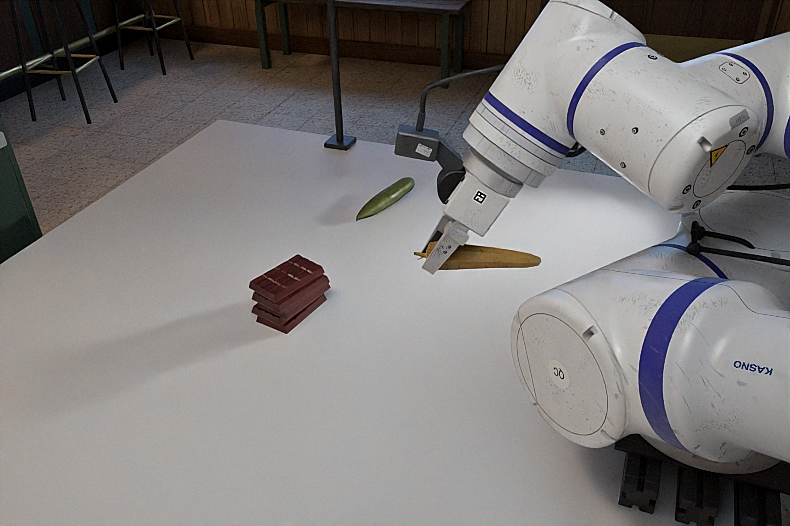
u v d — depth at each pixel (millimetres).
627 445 891
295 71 4487
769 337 558
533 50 667
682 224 793
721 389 574
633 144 594
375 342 1133
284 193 1550
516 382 1053
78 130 3768
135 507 884
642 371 617
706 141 562
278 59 4685
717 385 576
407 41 4512
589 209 1469
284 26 4644
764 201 811
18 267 1328
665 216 1440
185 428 990
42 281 1290
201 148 1748
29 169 3395
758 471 856
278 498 890
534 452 943
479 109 707
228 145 1760
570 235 1387
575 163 3354
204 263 1329
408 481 908
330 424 990
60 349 1134
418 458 938
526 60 671
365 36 4589
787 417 528
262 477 918
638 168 598
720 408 578
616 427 659
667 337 602
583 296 679
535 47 666
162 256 1351
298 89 4225
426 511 871
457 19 4242
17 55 4139
